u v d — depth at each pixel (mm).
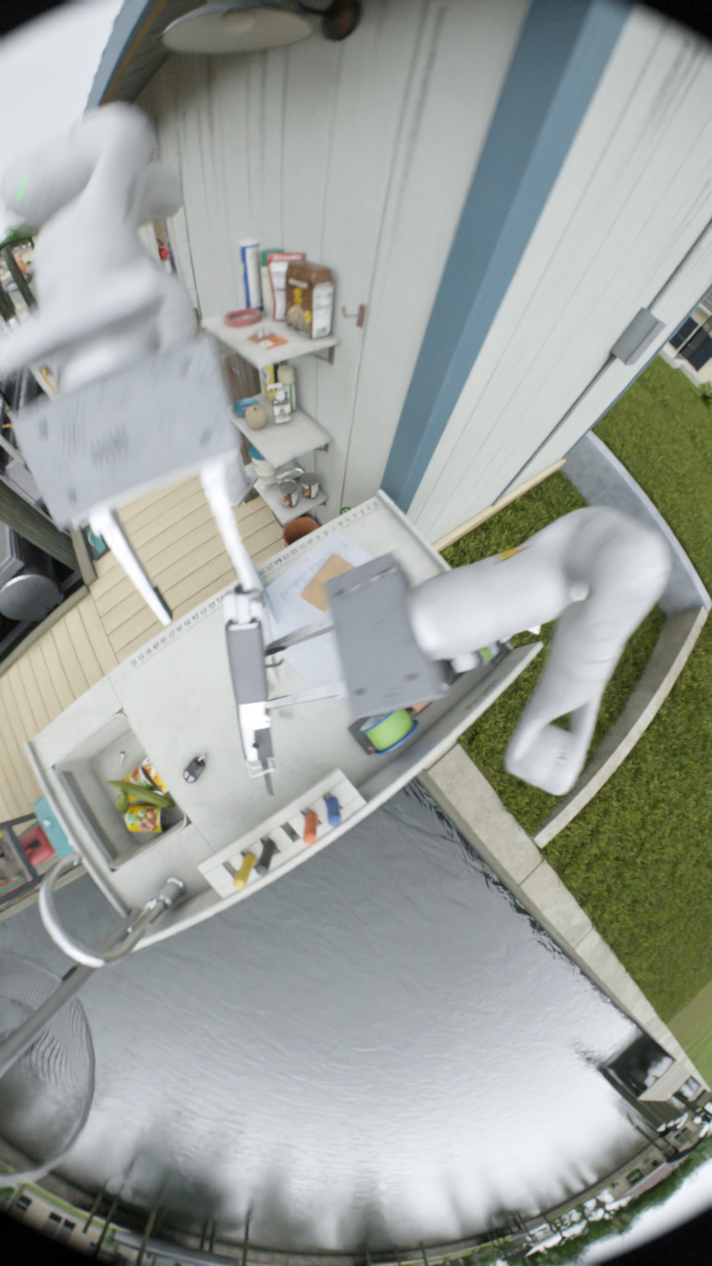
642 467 2060
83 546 1552
